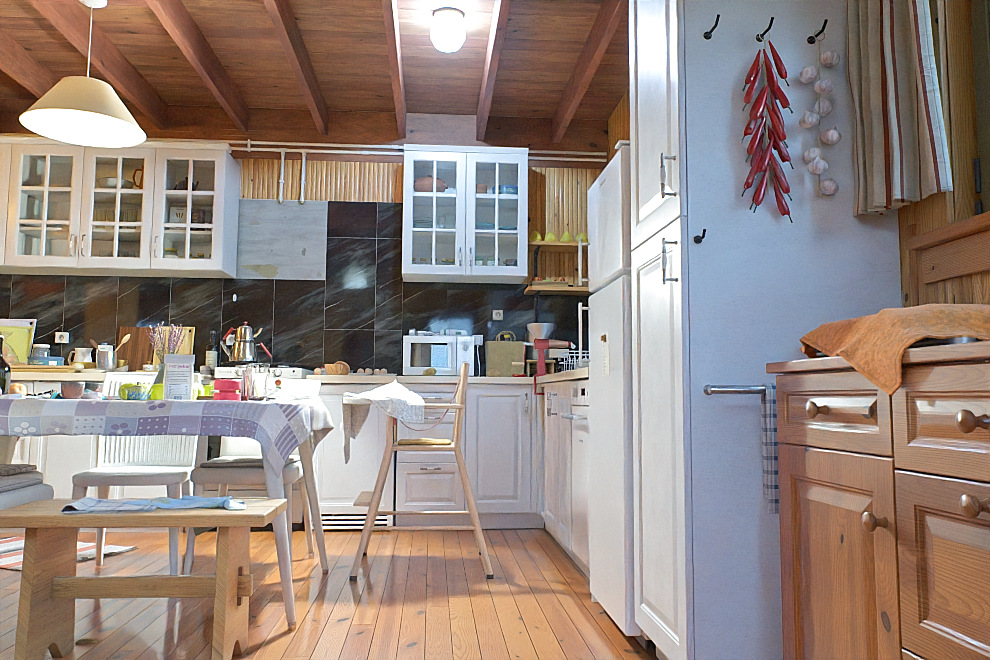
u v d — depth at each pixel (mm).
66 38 3851
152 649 2373
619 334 2493
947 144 1811
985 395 1093
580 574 3426
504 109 5238
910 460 1256
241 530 2304
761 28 2031
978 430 1104
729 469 1918
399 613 2787
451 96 5019
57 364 4526
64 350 4990
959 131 1812
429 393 4584
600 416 2755
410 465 4530
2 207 4711
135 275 5027
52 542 2220
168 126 5176
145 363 4969
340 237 5197
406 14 3948
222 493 3635
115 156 4795
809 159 1974
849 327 1542
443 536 4337
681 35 2014
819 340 1650
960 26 1837
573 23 4030
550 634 2553
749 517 1911
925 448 1219
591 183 5378
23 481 2524
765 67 1988
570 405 3493
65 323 5006
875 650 1357
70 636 2341
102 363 4667
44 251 4716
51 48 4366
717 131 1996
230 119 5212
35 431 2544
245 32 4156
